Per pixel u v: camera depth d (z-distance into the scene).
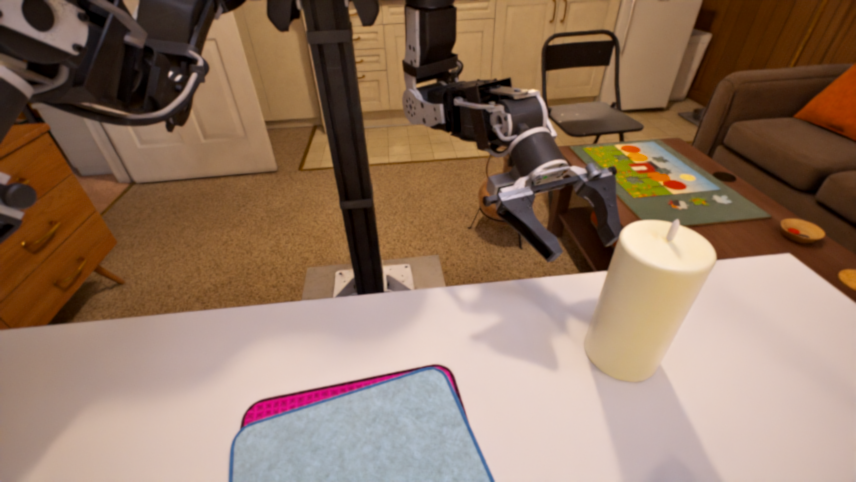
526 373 0.423
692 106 3.204
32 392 0.428
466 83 0.580
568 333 0.462
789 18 2.470
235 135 2.408
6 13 0.225
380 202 2.233
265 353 0.457
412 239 1.949
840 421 0.369
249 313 0.507
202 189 2.435
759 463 0.344
